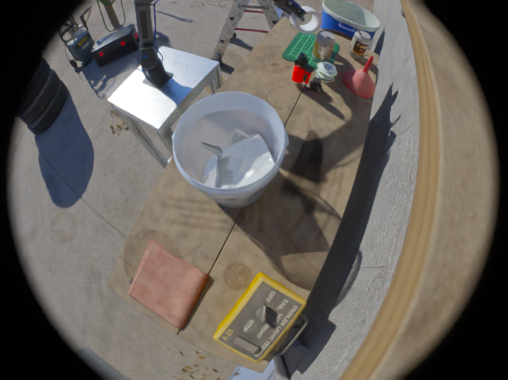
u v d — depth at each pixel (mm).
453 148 62
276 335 349
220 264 490
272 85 656
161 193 542
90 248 1276
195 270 472
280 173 562
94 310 1117
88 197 1403
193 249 499
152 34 503
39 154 1541
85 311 1102
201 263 489
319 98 643
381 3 1656
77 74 1912
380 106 915
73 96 1776
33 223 1297
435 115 70
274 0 515
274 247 504
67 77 1921
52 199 1386
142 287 456
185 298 447
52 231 1292
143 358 1025
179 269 476
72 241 1281
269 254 498
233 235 512
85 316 1086
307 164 568
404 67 670
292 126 607
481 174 59
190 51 1887
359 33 647
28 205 1352
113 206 1386
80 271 1209
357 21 1420
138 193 1421
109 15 1988
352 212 791
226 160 466
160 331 1117
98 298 1155
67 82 1882
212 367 1042
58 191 1412
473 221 52
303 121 613
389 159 619
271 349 342
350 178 559
